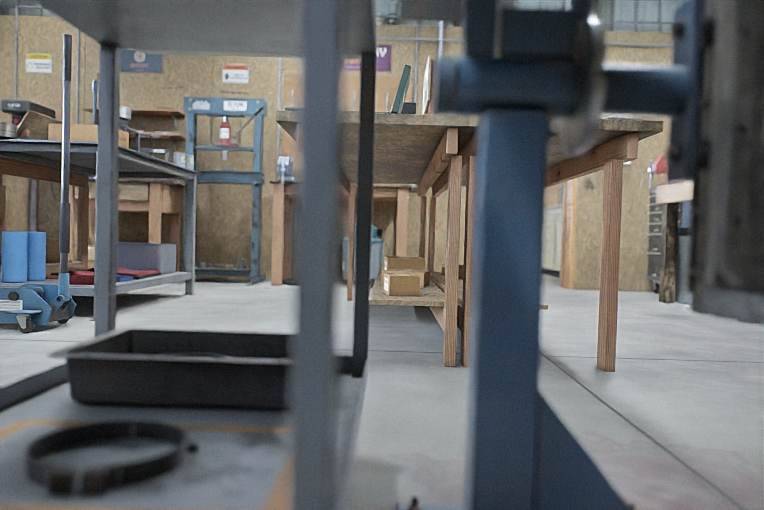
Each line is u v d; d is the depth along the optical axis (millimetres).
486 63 800
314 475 483
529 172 794
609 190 2241
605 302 2248
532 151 793
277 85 6098
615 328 2234
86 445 856
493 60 804
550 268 8269
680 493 1156
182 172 4257
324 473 483
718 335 3242
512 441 803
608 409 1729
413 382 1986
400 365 2245
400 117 2166
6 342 2470
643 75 800
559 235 7906
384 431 1475
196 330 1304
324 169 477
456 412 1655
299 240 479
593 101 753
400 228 5553
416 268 3332
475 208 852
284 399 1027
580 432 1511
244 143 6116
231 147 5744
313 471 483
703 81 849
